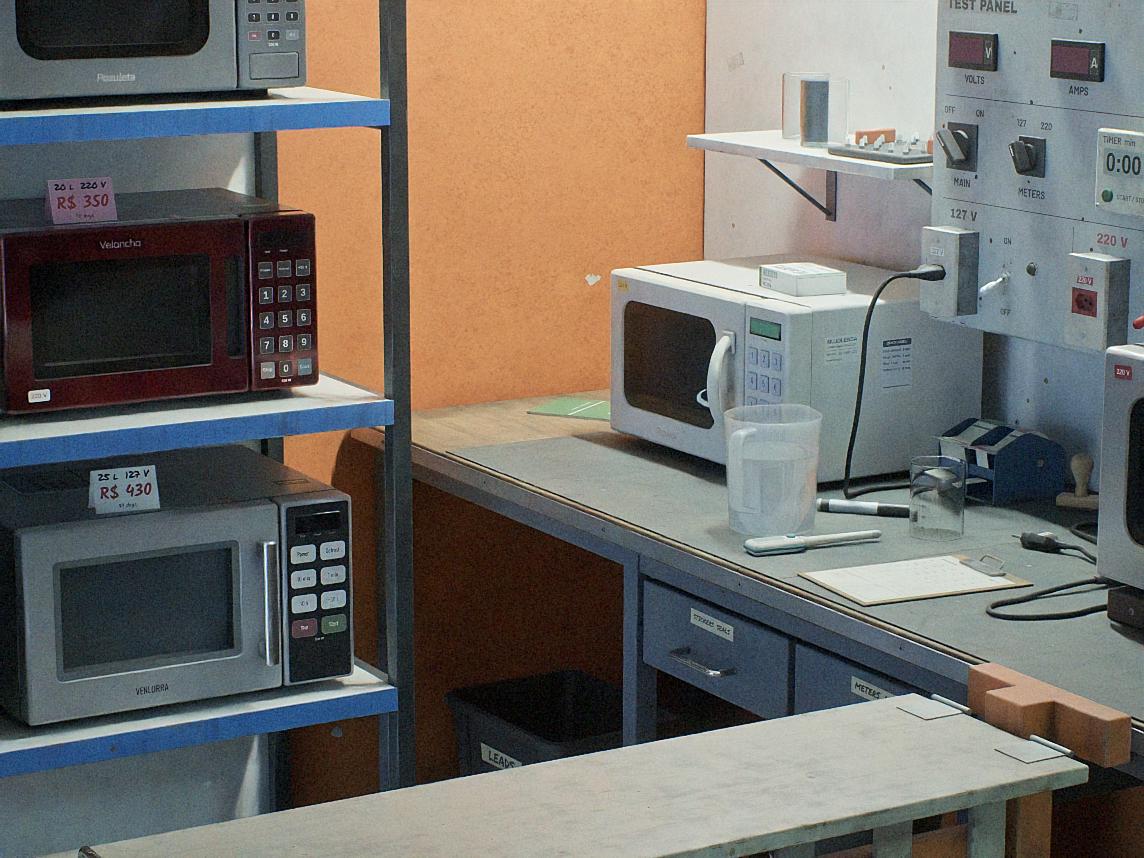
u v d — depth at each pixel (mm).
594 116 4505
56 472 4023
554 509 3819
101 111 3614
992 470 3750
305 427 3808
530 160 4458
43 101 3763
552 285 4521
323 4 4225
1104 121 3470
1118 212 3442
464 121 4385
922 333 3878
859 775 2657
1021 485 3769
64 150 4044
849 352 3815
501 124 4420
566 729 4571
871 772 2666
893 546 3531
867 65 4199
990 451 3753
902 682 3231
